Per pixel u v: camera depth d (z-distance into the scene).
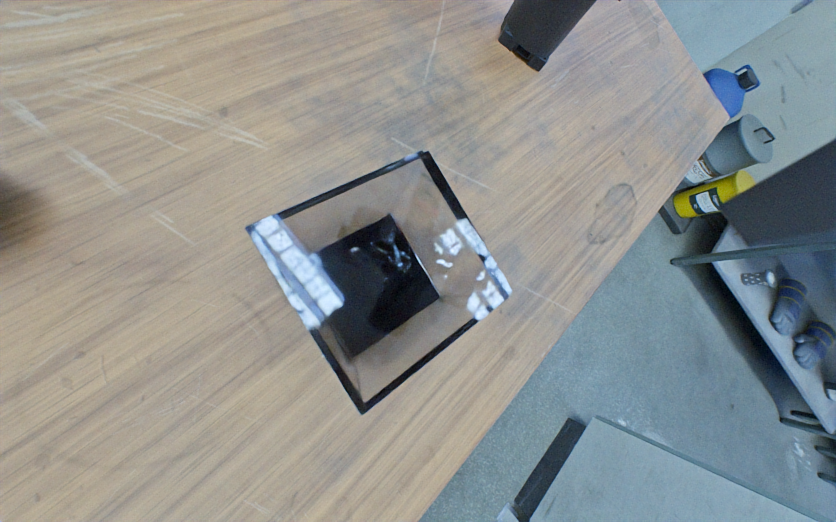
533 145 0.229
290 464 0.136
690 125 0.317
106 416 0.118
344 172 0.171
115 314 0.124
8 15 0.130
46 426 0.111
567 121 0.248
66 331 0.118
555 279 0.212
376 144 0.182
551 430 1.158
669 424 1.386
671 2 1.039
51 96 0.130
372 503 0.145
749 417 1.605
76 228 0.125
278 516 0.131
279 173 0.158
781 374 1.790
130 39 0.145
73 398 0.115
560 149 0.239
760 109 1.364
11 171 0.121
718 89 1.232
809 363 1.477
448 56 0.215
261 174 0.155
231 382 0.134
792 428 1.727
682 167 0.297
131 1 0.149
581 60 0.271
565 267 0.217
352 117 0.179
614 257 0.238
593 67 0.275
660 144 0.290
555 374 1.213
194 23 0.157
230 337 0.137
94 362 0.119
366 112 0.183
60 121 0.130
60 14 0.137
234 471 0.129
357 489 0.144
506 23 0.230
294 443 0.138
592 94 0.267
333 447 0.143
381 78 0.192
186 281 0.135
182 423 0.125
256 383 0.137
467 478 1.008
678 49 0.339
